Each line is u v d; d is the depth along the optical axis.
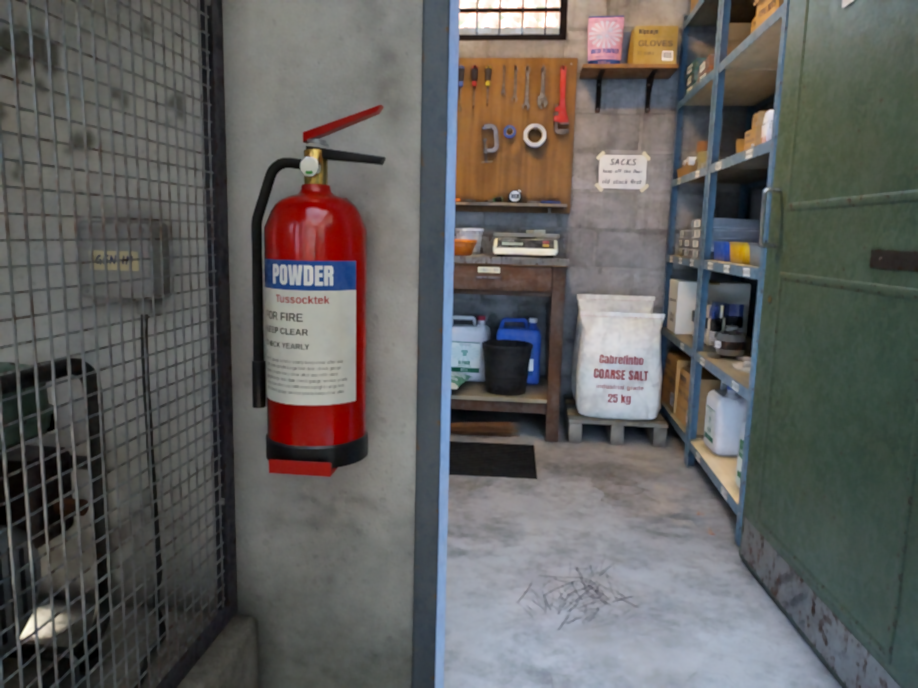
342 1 1.055
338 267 0.962
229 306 1.142
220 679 1.072
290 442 0.991
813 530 1.674
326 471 0.979
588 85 3.607
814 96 1.738
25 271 1.176
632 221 3.684
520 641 1.682
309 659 1.228
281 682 1.240
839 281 1.581
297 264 0.949
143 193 1.134
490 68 3.586
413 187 1.085
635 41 3.339
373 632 1.206
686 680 1.549
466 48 3.645
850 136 1.559
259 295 1.024
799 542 1.745
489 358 3.361
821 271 1.673
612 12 3.543
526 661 1.603
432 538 1.164
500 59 3.616
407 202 1.090
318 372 0.973
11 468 0.977
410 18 1.048
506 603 1.853
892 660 1.344
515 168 3.689
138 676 0.921
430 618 1.186
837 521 1.564
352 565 1.192
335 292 0.965
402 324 1.120
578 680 1.540
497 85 3.636
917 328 1.297
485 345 3.362
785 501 1.831
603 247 3.720
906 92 1.354
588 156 3.659
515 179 3.698
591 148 3.652
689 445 2.971
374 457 1.159
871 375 1.445
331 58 1.070
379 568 1.187
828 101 1.665
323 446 0.991
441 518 1.196
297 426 0.985
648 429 3.420
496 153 3.688
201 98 1.026
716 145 2.816
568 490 2.690
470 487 2.696
